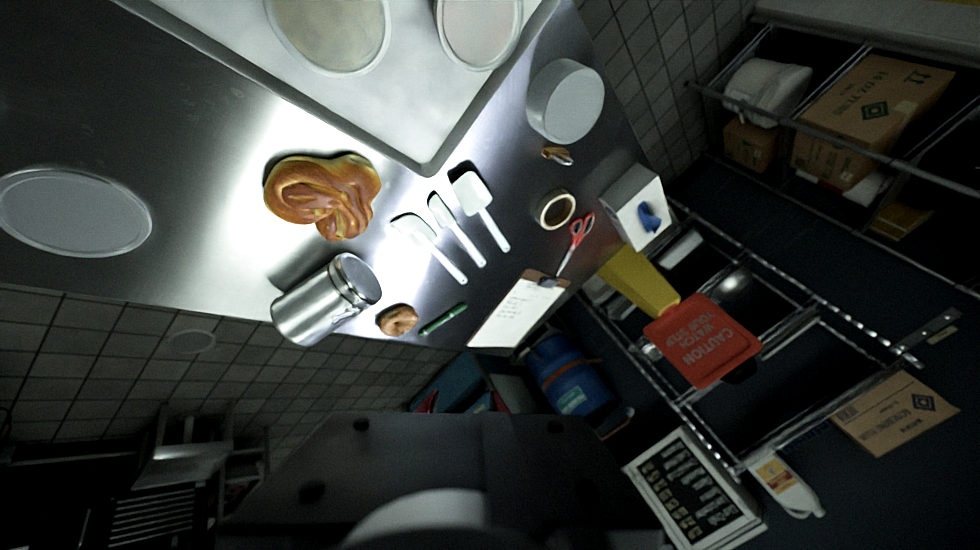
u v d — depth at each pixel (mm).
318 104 419
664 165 2369
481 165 602
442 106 497
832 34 1549
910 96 1357
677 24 1635
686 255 2064
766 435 1847
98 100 337
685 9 1600
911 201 1587
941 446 1514
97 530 1456
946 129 1567
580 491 99
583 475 109
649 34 1600
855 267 1844
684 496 1766
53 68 311
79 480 1521
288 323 528
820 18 1577
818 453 1733
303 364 2006
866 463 1630
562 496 98
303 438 2548
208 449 1689
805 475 1739
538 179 691
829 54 1698
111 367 1456
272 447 2435
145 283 472
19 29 289
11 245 379
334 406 2455
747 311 2078
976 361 1522
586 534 58
